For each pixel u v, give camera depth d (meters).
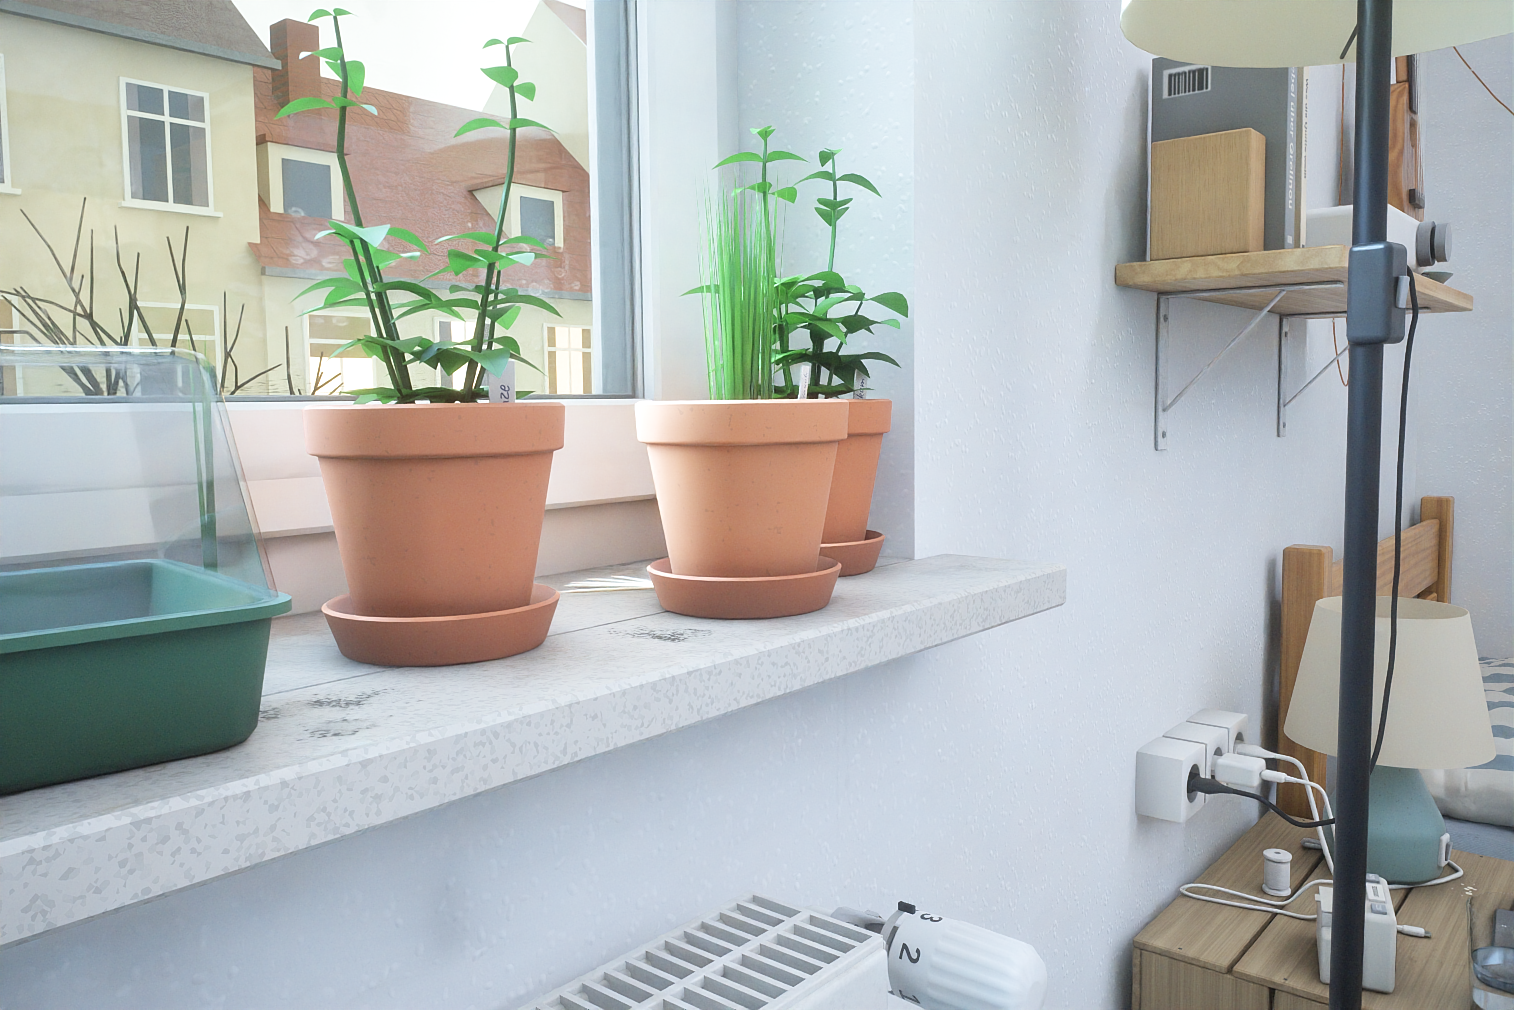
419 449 0.483
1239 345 1.366
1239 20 0.947
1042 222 0.959
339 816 0.375
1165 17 0.918
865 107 0.827
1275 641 1.532
